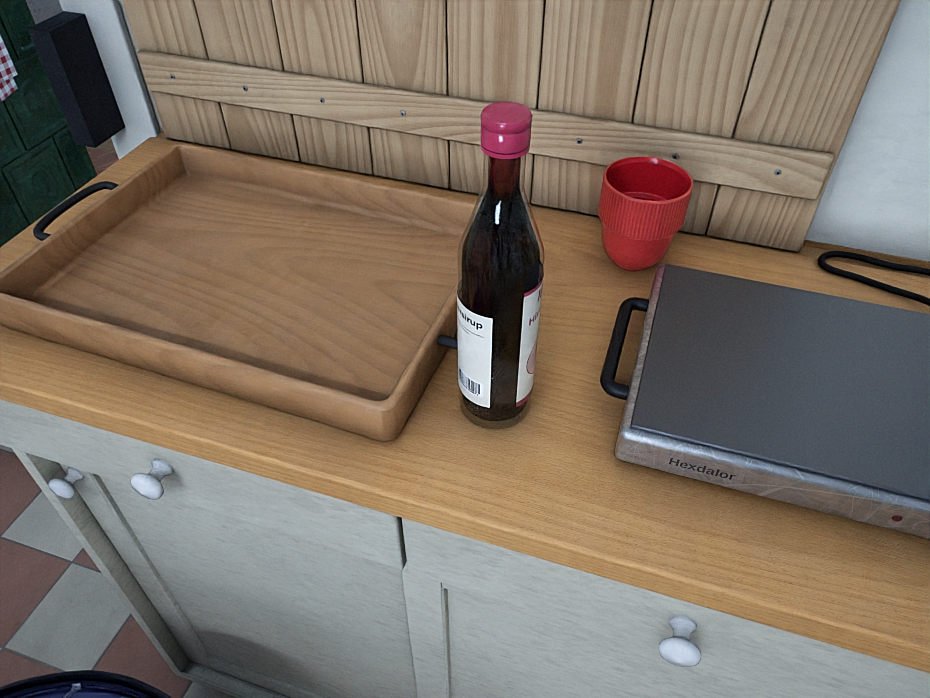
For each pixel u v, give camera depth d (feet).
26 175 6.757
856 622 1.557
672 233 2.270
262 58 2.702
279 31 2.604
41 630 4.805
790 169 2.318
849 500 1.659
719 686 2.297
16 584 5.042
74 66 2.882
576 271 2.445
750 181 2.387
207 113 2.963
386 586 2.749
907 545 1.693
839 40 2.053
